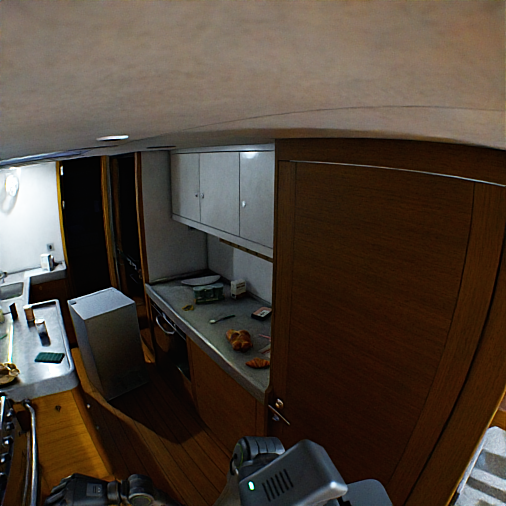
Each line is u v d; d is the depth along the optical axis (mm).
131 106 314
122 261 3364
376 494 510
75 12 83
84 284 4494
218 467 1901
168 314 2327
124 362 2537
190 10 97
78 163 5903
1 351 1537
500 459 922
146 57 152
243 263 2565
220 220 2080
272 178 1608
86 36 105
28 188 2790
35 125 320
